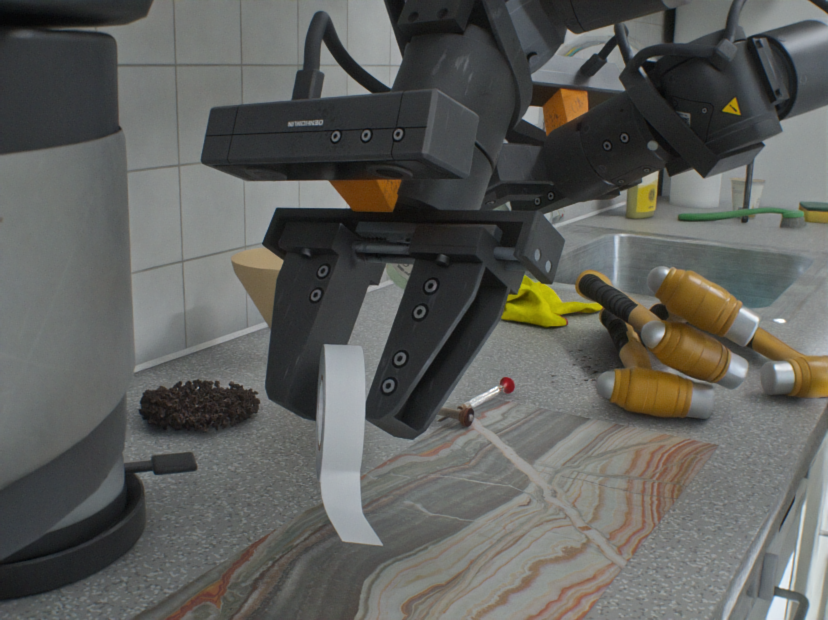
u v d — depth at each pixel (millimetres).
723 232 1867
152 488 717
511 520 678
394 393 387
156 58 942
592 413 890
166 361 1011
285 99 1121
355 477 388
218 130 417
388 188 409
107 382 172
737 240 1785
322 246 437
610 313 1120
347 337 447
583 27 451
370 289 1334
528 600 577
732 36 565
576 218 1963
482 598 579
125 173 186
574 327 1176
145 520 658
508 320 1197
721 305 840
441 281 399
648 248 1797
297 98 408
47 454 153
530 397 929
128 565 608
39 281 147
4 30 136
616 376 872
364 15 1230
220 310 1078
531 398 927
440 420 838
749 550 650
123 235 181
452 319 388
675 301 849
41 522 156
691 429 855
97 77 165
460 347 407
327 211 455
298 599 573
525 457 787
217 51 1013
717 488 736
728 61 559
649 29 2189
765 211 1932
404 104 356
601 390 877
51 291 150
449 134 357
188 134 995
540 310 1173
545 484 737
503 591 587
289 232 454
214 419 813
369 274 456
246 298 1114
